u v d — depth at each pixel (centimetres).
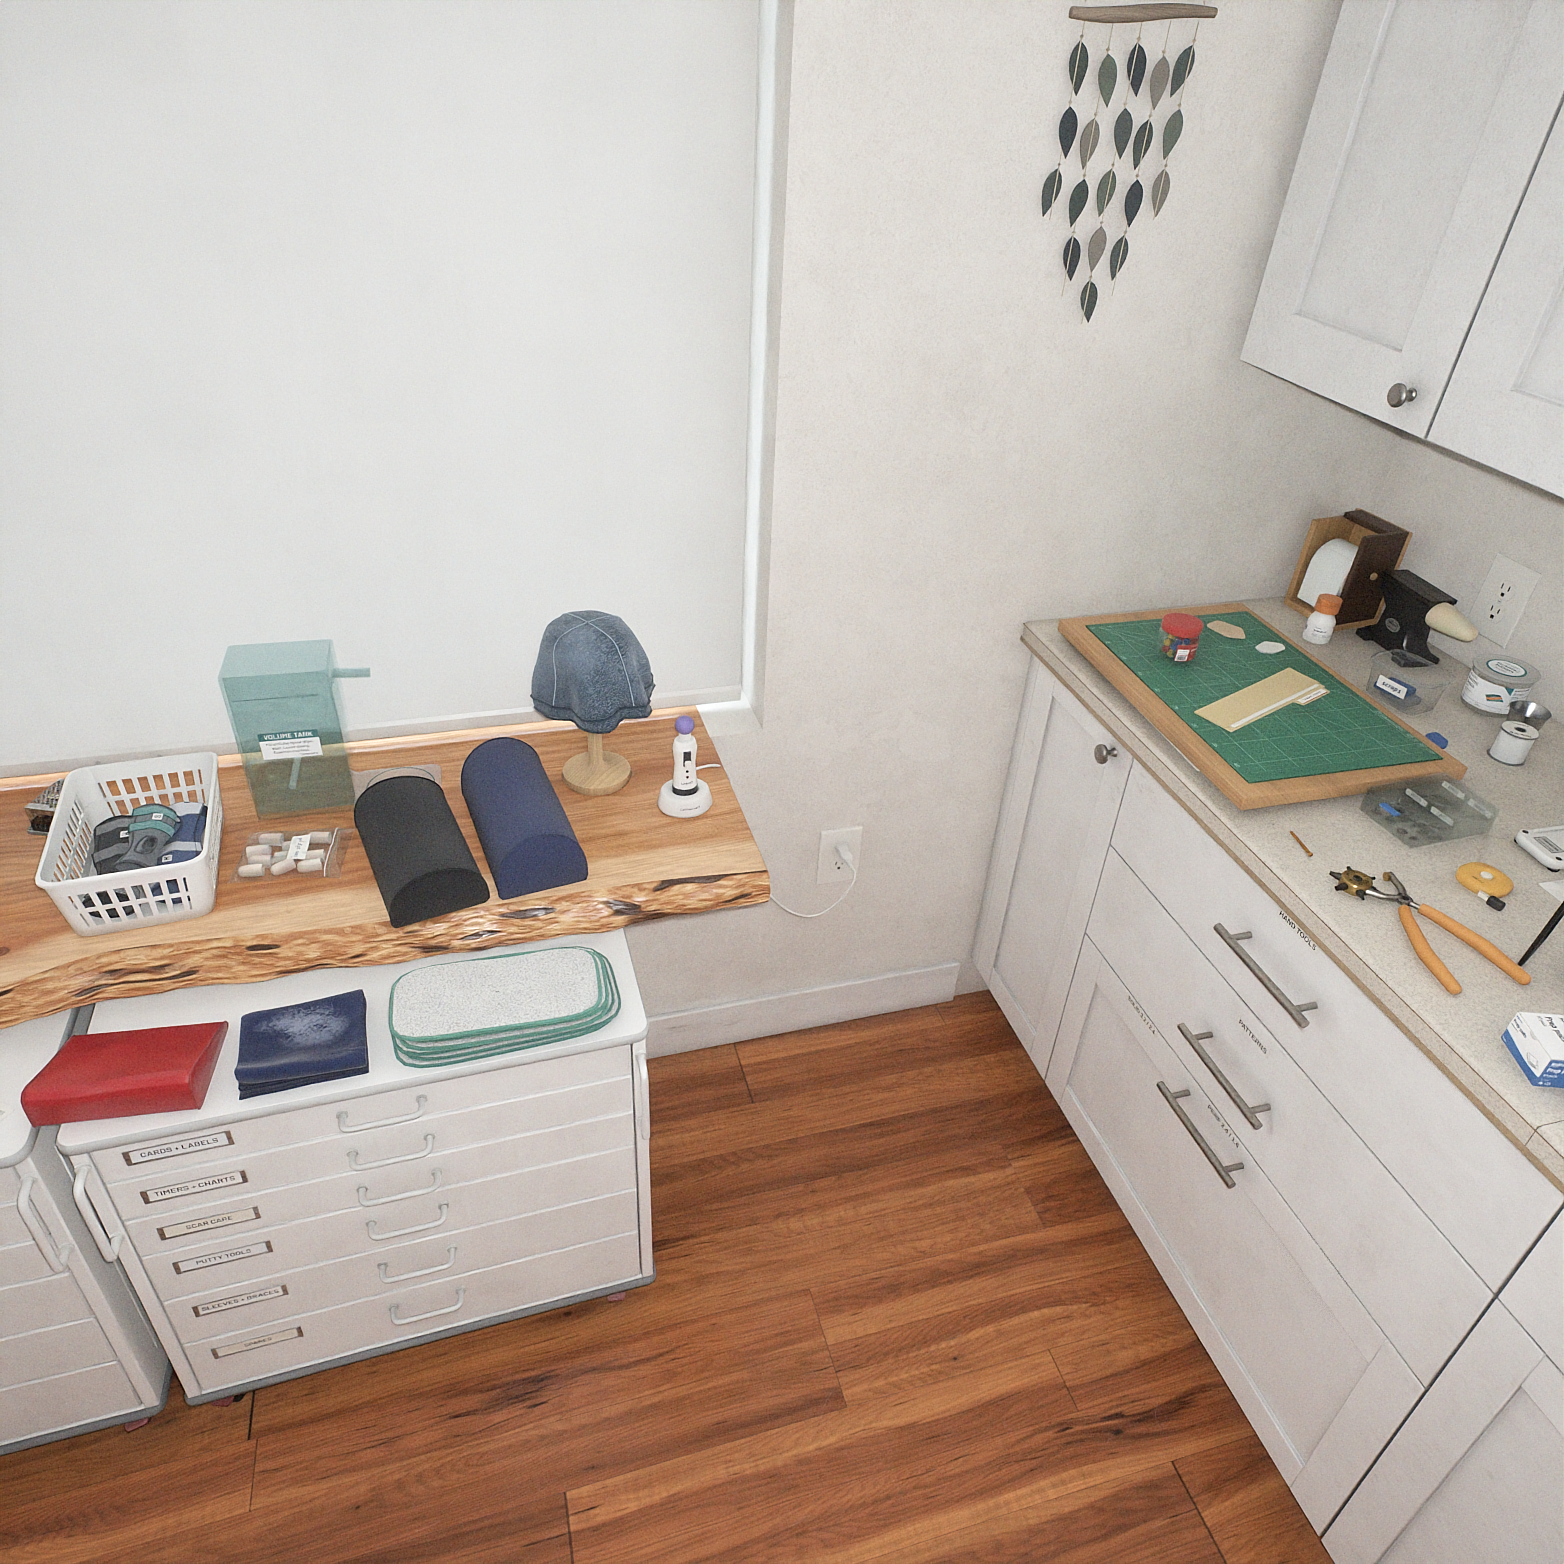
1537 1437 114.0
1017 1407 170.2
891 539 171.6
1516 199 123.9
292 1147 136.4
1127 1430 168.5
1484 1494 121.5
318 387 144.5
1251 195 157.3
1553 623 167.3
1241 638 177.3
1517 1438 116.3
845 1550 153.7
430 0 126.0
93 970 135.1
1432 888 133.3
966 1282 186.2
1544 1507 114.5
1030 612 187.3
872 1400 169.9
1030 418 166.8
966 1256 190.0
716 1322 178.4
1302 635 187.7
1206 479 182.3
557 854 146.5
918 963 230.6
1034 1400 171.2
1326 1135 136.0
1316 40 148.1
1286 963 138.7
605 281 147.1
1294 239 154.8
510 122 134.3
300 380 143.5
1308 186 151.4
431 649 169.2
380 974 147.4
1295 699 161.9
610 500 164.0
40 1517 153.3
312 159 130.9
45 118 122.6
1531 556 169.4
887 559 173.4
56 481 142.3
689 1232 191.0
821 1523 156.2
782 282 145.3
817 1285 184.3
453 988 138.8
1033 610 187.3
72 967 134.5
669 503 166.9
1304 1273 143.4
